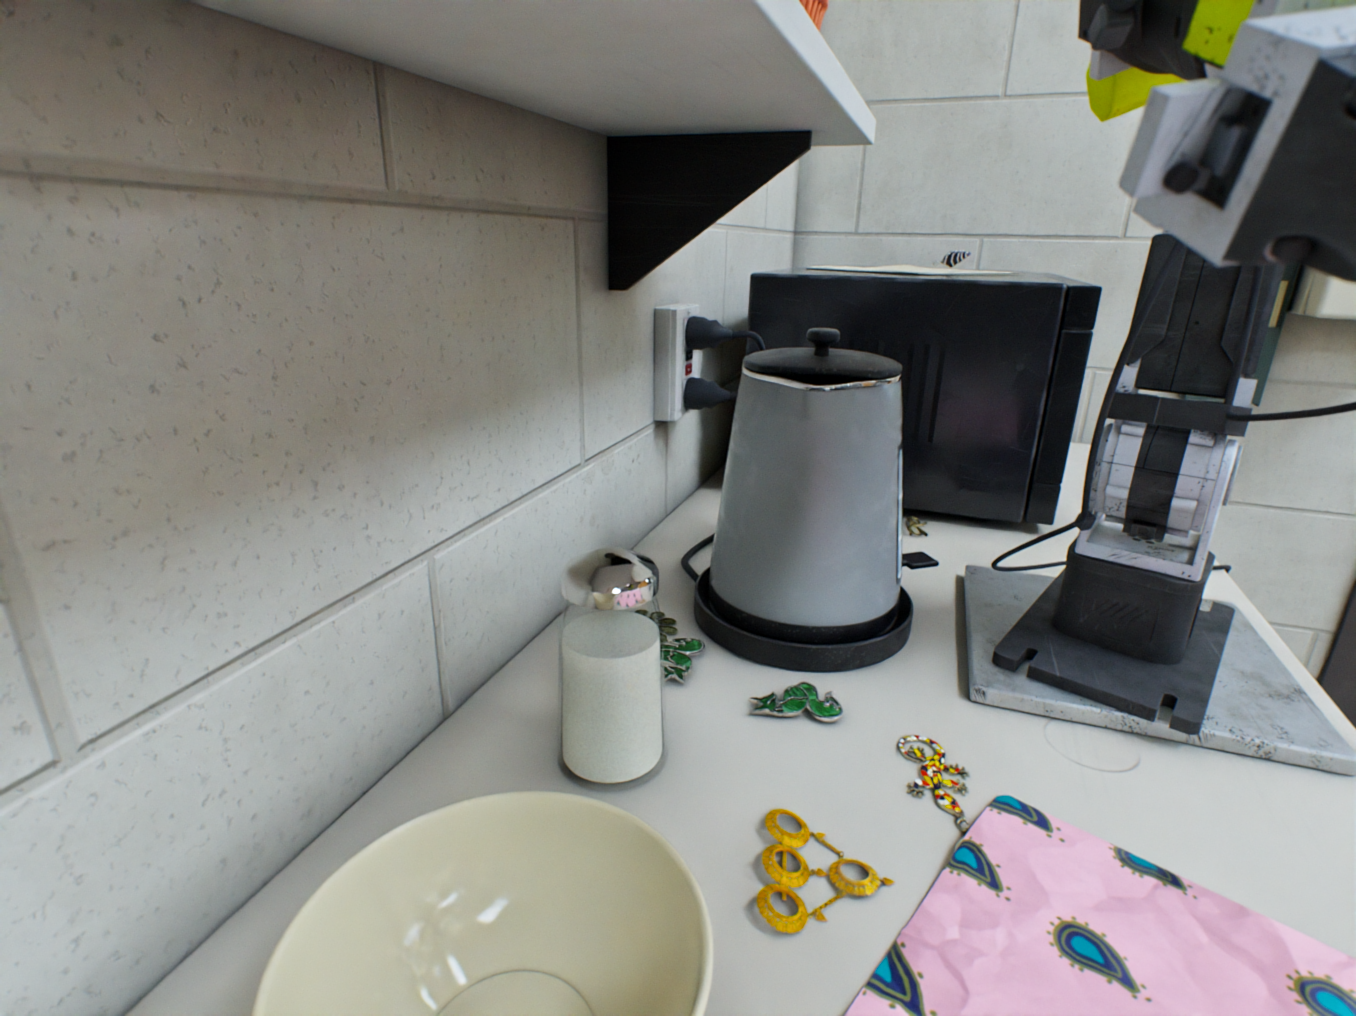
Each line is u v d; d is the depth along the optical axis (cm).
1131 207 111.6
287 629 35.1
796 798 41.7
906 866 37.2
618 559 39.9
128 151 25.6
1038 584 65.9
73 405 25.1
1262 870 37.5
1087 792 42.6
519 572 55.0
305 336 33.8
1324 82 12.5
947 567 72.3
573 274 56.7
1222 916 34.6
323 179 33.6
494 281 47.1
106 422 26.2
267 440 32.6
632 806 40.8
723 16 27.2
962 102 114.8
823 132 54.3
